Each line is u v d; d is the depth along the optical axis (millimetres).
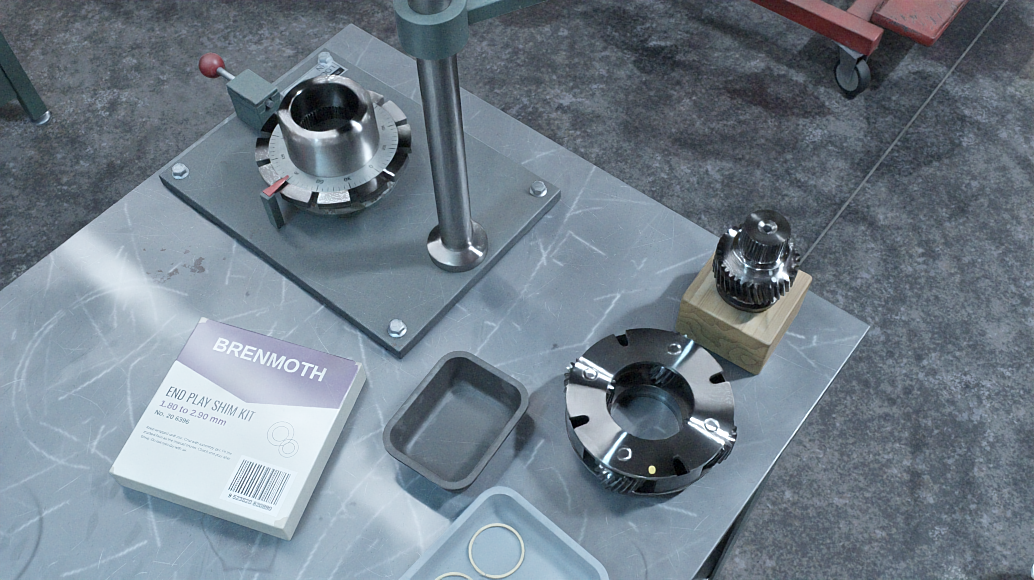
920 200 2152
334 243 969
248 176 1019
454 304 941
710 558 1475
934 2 2243
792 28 2468
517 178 1012
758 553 1716
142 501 837
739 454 854
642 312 937
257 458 825
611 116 2307
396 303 928
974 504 1760
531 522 809
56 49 2464
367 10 2529
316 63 1112
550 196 998
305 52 2445
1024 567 1695
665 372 846
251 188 1010
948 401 1876
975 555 1708
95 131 2304
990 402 1874
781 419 872
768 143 2253
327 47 1150
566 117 2307
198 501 805
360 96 948
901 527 1738
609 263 970
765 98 2333
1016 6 2502
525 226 979
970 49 2416
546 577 793
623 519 822
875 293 2017
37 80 2403
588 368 838
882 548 1718
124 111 2339
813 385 890
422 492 838
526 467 850
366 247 965
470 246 945
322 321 937
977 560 1703
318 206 946
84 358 918
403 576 773
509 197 998
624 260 972
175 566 805
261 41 2469
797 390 888
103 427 877
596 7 2523
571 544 785
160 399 858
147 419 847
